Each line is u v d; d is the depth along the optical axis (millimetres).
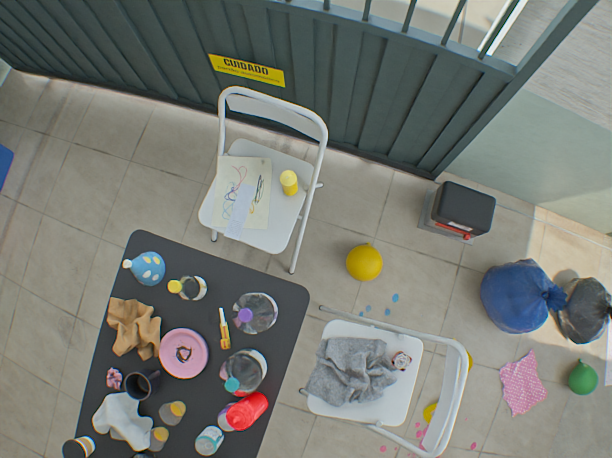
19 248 1975
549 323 1873
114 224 1995
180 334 1147
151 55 1584
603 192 1531
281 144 2064
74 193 2031
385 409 1391
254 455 1101
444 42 985
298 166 1566
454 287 1920
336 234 1975
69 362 1856
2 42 1803
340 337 1440
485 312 1894
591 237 1955
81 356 1864
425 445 1171
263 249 1507
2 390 1816
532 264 1684
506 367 1831
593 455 1718
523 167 1656
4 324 1890
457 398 1083
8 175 2062
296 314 1183
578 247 1946
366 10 970
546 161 1518
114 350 1091
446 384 1214
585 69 921
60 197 2028
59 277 1943
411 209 1995
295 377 1849
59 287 1933
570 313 1699
